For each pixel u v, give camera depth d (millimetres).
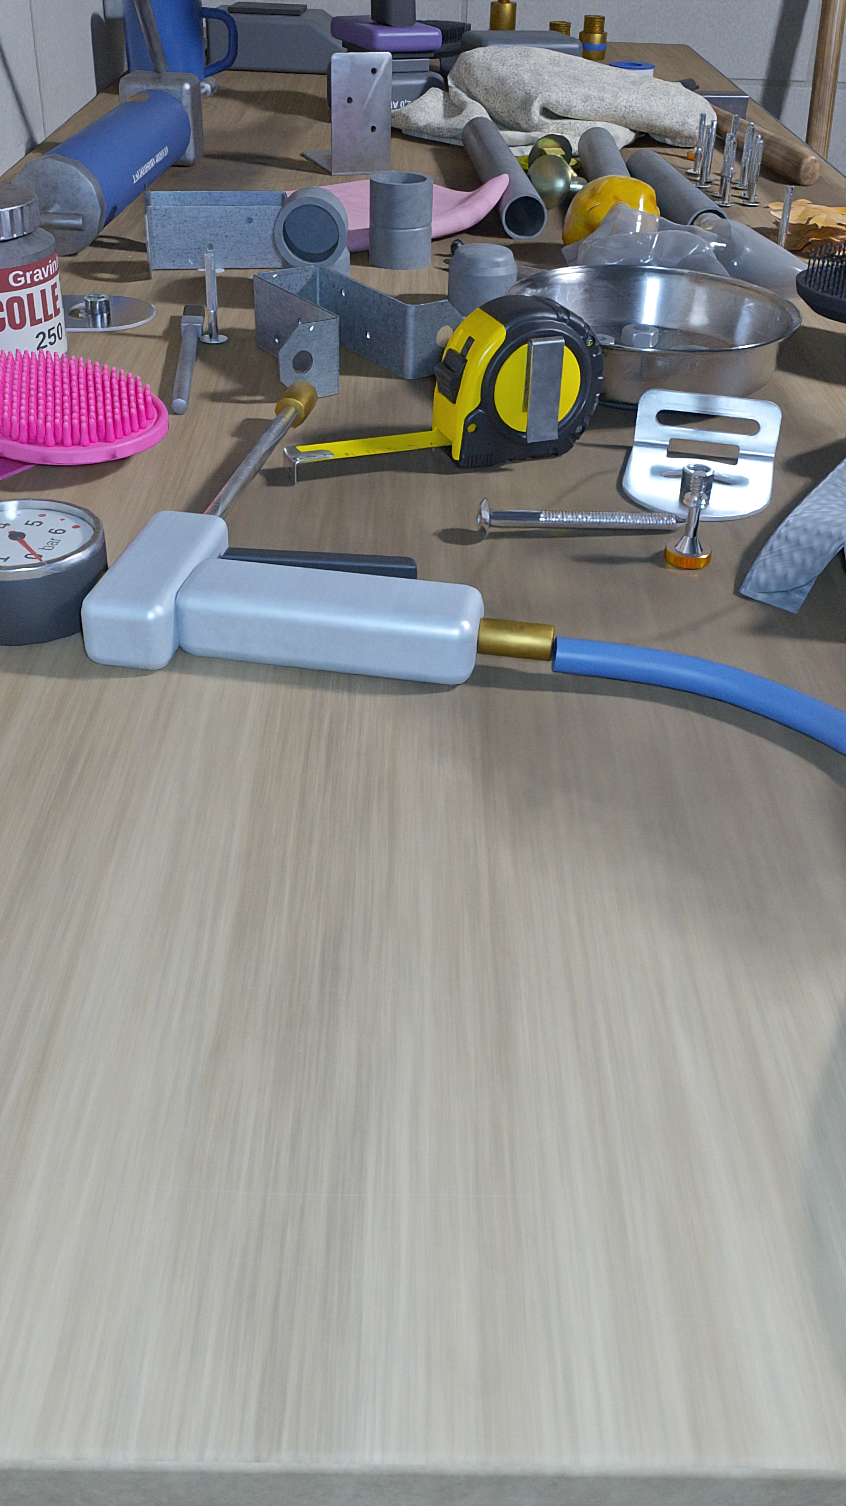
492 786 420
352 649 461
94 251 914
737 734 448
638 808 413
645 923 370
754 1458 249
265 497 592
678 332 767
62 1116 309
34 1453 246
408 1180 297
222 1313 269
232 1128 307
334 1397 256
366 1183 296
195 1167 298
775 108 2061
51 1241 282
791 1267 282
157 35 1085
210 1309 270
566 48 1460
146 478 605
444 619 454
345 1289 275
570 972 353
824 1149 308
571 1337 267
